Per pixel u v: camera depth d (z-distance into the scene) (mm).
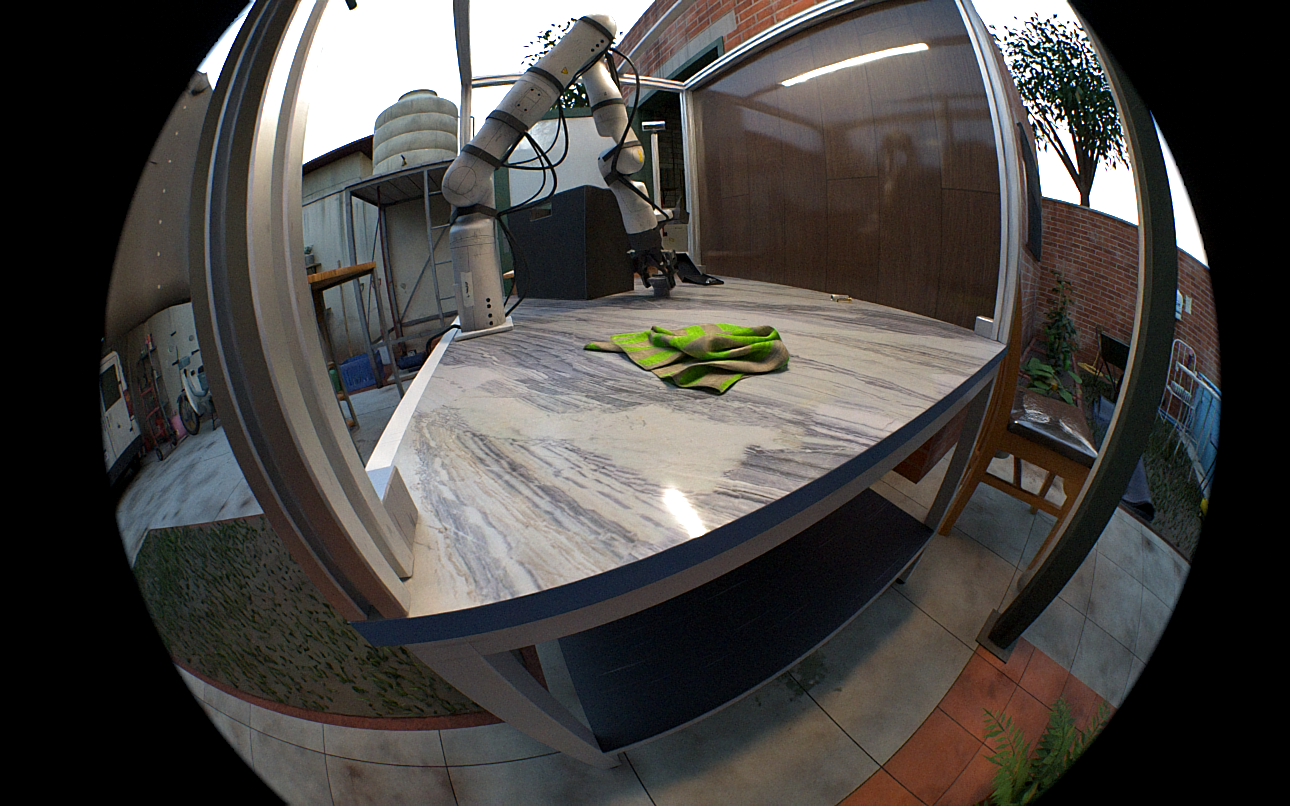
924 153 489
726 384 312
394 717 366
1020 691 239
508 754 376
